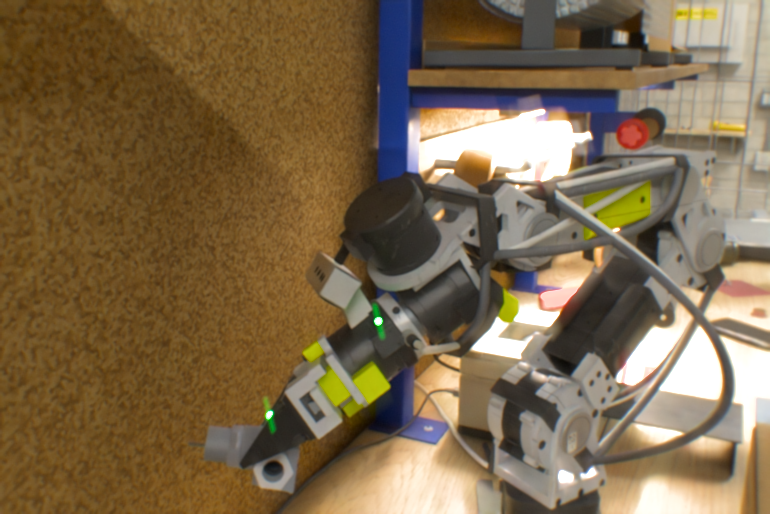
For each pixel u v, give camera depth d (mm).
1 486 496
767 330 1348
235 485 747
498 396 717
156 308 613
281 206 766
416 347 559
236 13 666
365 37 893
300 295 821
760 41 3640
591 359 695
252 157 711
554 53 836
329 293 556
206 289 669
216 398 702
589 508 706
